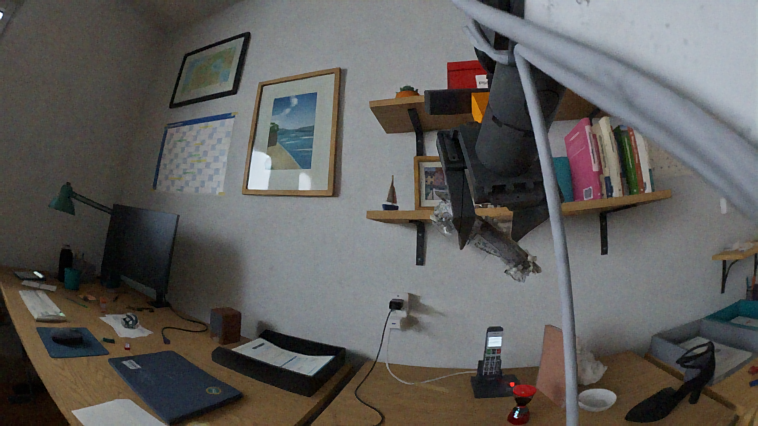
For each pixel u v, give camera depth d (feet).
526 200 0.688
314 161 3.655
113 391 1.275
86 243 4.332
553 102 0.535
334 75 3.961
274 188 3.763
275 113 4.155
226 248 3.807
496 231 0.874
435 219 1.094
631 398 0.816
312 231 3.403
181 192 4.501
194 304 3.727
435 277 2.708
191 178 4.497
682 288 1.395
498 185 0.725
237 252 3.717
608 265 1.974
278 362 2.442
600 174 1.890
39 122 3.654
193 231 4.145
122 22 5.328
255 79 4.605
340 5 4.417
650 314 1.527
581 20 0.261
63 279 3.168
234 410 1.522
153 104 5.750
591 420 0.838
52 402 2.109
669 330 1.241
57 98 4.004
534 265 0.876
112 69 5.177
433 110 0.982
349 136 3.613
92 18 4.598
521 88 0.547
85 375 1.304
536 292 2.238
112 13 5.053
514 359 2.077
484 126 0.728
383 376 2.196
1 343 2.071
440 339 2.460
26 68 3.352
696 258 1.395
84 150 4.546
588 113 2.374
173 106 5.249
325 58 4.165
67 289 2.933
